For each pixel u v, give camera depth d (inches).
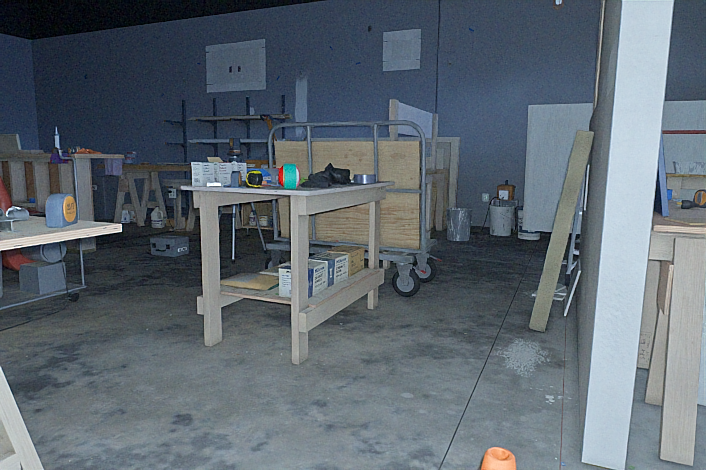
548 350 97.29
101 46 376.67
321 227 149.66
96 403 74.13
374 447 63.86
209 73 339.62
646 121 52.85
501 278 156.27
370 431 67.62
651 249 65.99
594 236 71.32
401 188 136.27
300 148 145.93
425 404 75.28
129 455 61.35
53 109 407.41
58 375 83.35
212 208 94.66
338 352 95.09
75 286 125.27
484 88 268.26
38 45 404.72
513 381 83.45
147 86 363.45
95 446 63.12
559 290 140.68
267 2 314.44
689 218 61.49
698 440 66.07
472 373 86.42
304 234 87.64
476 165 275.44
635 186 54.08
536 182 188.10
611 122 54.84
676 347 61.90
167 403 74.50
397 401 76.11
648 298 89.41
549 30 251.66
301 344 89.57
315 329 107.69
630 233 54.89
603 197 59.09
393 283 134.39
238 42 326.99
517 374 86.20
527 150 187.32
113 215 292.81
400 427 68.72
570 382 83.27
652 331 88.61
